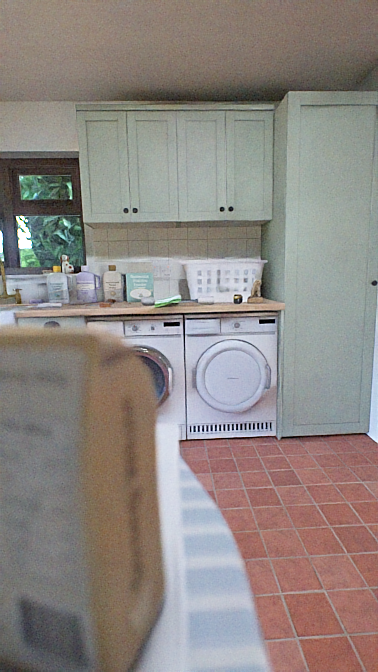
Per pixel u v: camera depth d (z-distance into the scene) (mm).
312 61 2133
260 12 1722
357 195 2167
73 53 2003
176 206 2375
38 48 1953
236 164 2360
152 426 214
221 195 2378
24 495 171
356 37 1923
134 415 192
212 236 2734
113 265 2618
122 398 181
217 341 2294
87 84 2329
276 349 2322
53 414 162
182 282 2777
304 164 2123
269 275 2552
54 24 1771
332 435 2438
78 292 2637
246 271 2687
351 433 2454
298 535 1522
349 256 2222
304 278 2229
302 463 2090
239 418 2384
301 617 1159
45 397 164
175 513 327
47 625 180
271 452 2227
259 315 2280
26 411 167
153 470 219
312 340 2294
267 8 1697
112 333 175
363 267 2237
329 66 2189
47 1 1622
